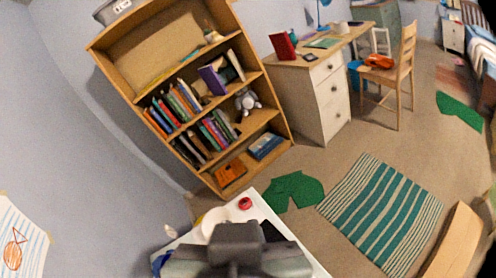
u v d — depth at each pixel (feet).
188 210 4.603
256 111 4.540
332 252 2.385
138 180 3.387
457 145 1.588
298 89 3.635
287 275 0.193
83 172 1.892
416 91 3.398
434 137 2.277
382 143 3.298
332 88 3.403
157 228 2.738
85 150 2.219
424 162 2.216
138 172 3.632
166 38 3.174
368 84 4.948
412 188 2.125
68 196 1.354
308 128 4.410
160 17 2.895
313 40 3.698
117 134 3.606
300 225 3.157
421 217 1.620
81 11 1.986
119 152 3.363
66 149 1.750
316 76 3.048
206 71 3.163
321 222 2.961
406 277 1.083
